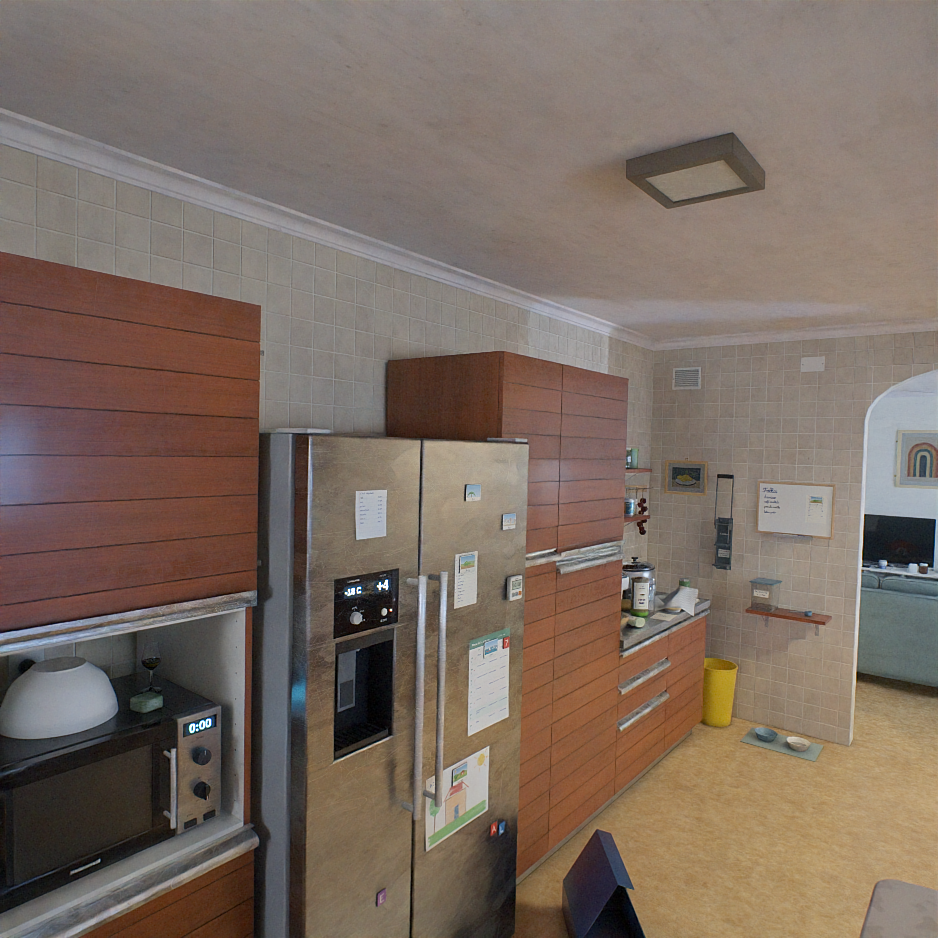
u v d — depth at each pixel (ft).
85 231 5.974
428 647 6.185
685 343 15.182
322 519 5.154
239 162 6.224
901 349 12.649
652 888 8.783
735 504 14.602
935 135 5.328
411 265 9.173
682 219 7.450
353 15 4.042
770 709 14.193
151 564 4.596
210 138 5.740
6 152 5.471
